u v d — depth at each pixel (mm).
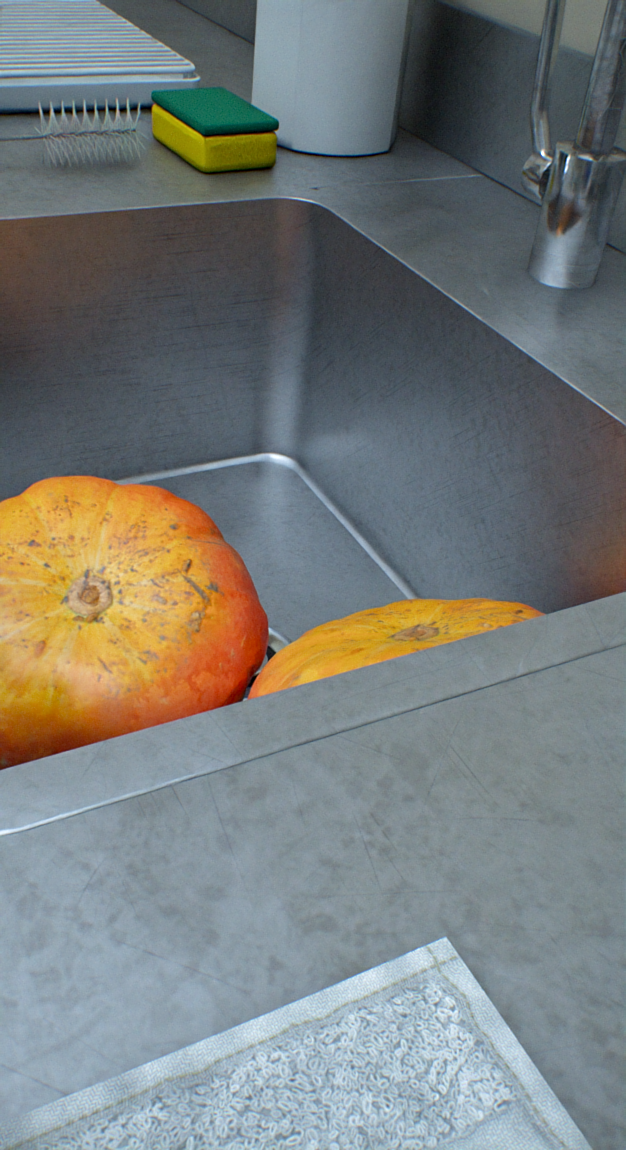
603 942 284
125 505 566
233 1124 234
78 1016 255
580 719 351
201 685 529
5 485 763
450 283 631
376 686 353
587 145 604
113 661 516
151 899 282
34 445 754
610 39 571
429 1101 242
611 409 523
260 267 753
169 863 292
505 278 648
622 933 287
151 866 291
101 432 773
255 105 824
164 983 264
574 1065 256
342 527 784
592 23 692
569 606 582
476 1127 238
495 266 662
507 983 272
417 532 707
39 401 736
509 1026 263
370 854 300
